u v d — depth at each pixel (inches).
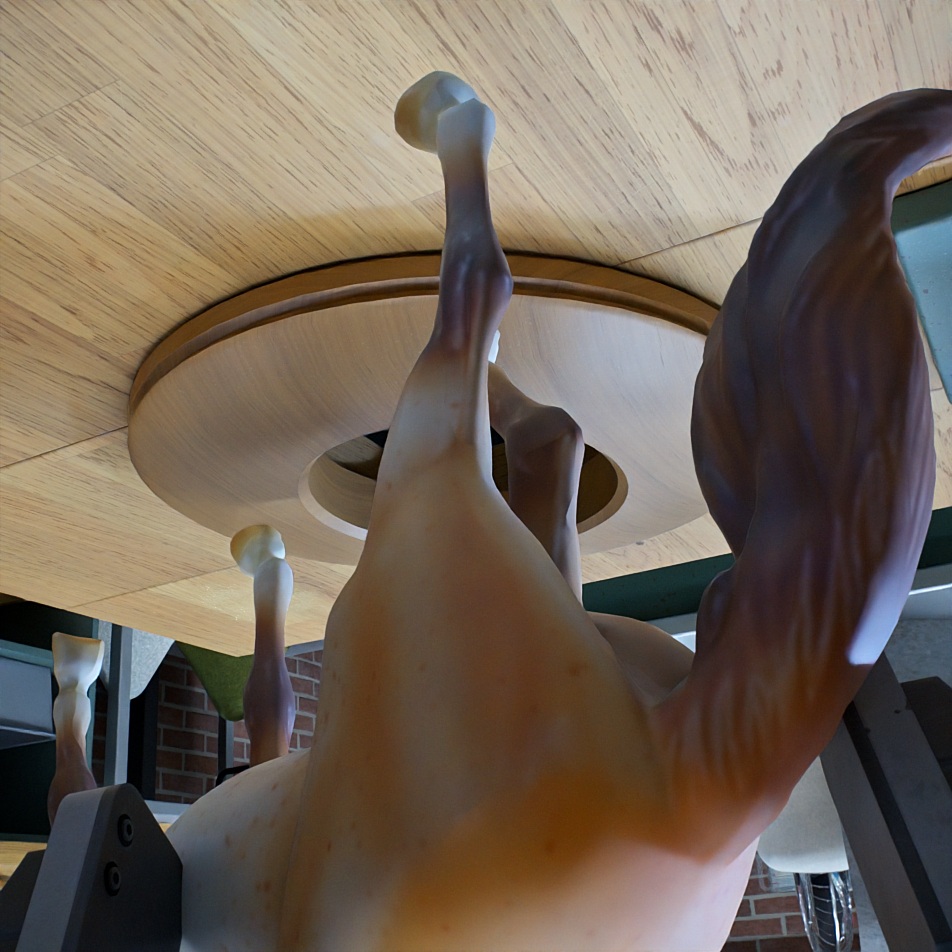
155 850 5.38
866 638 4.26
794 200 5.19
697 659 4.44
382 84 17.14
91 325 22.90
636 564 40.20
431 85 6.52
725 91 17.81
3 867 85.95
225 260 21.12
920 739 4.36
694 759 4.28
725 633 4.43
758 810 4.28
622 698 4.36
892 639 50.01
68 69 16.41
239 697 129.15
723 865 4.42
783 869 57.29
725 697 4.29
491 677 4.36
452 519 4.89
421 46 16.47
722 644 4.41
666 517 31.09
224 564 37.08
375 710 4.71
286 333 21.46
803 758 4.27
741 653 4.32
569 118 18.14
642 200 20.30
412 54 16.61
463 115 6.16
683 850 4.31
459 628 4.50
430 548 4.81
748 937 160.93
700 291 23.33
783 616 4.28
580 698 4.27
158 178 18.80
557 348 22.18
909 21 16.69
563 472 6.13
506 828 4.18
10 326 22.72
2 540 33.66
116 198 19.21
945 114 5.56
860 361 4.56
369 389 22.74
